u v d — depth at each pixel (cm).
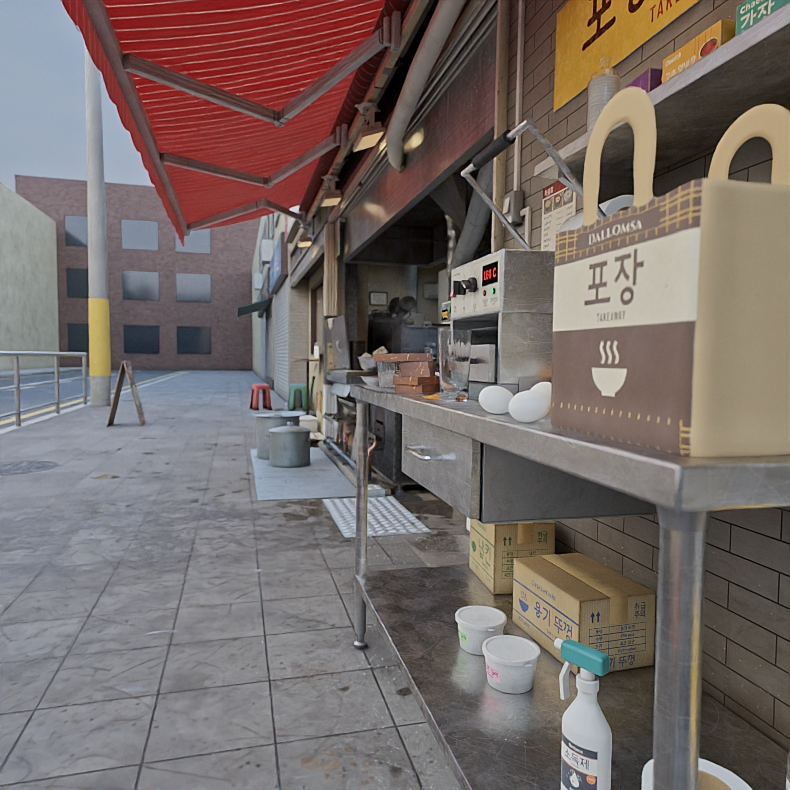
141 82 351.2
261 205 646.9
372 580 194.5
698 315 54.5
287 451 519.6
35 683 178.6
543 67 207.3
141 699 170.4
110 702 169.0
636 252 62.4
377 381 182.2
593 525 178.9
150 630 212.6
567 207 191.7
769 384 56.7
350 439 588.1
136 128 397.7
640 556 158.3
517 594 162.8
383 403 153.5
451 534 331.1
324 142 493.0
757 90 106.1
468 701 127.0
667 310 57.9
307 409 983.4
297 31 337.8
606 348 67.4
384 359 155.5
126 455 578.3
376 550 302.2
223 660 192.1
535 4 212.9
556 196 198.3
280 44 346.1
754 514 123.7
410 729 157.8
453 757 109.5
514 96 228.7
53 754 147.4
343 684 178.8
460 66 293.2
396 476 427.6
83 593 245.0
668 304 57.8
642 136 61.5
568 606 140.2
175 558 287.4
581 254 72.3
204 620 220.8
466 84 289.9
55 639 205.7
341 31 353.8
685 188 55.3
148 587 251.6
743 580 126.6
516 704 126.2
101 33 285.2
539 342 123.9
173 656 194.5
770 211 55.6
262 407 1133.9
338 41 366.3
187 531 331.4
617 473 59.3
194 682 179.3
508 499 105.8
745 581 126.1
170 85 340.1
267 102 420.8
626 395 64.1
